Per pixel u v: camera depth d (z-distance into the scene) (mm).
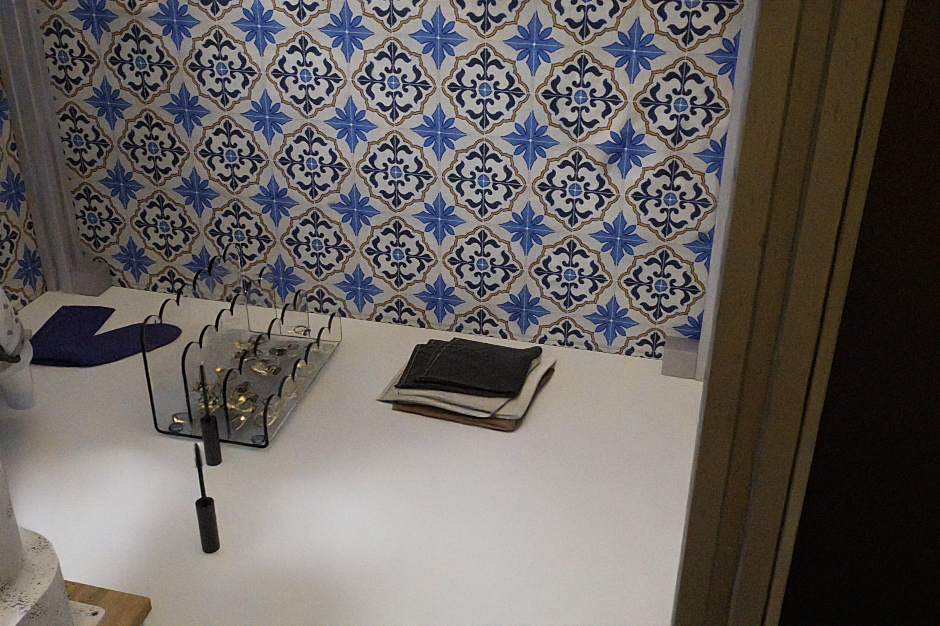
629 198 1135
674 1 1026
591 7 1051
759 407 406
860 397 1494
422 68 1129
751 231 364
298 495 976
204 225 1302
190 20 1176
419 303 1270
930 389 1462
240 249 1304
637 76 1071
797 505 411
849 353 1467
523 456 1037
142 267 1359
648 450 1048
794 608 1699
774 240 373
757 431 411
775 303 384
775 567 429
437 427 1083
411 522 942
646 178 1119
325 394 1141
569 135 1120
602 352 1232
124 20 1198
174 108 1235
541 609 842
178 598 851
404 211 1217
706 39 1035
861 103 334
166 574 876
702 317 1178
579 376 1181
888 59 326
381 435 1069
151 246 1339
